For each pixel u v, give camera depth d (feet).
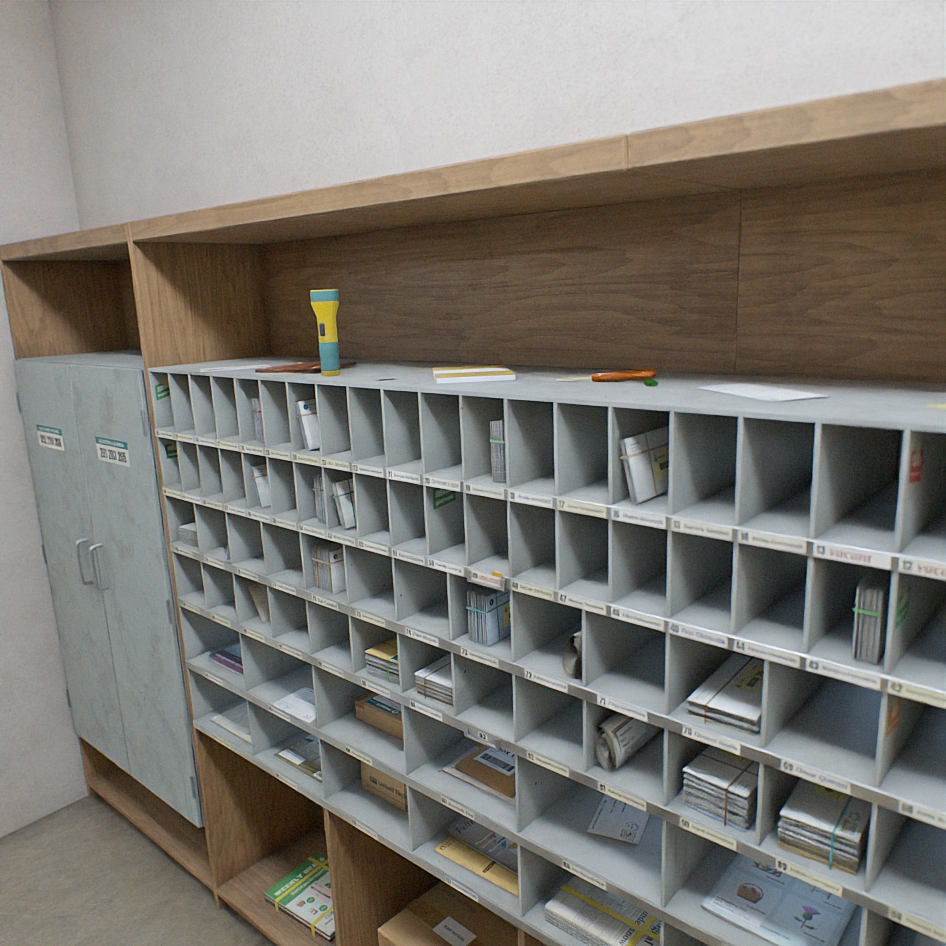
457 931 6.504
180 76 7.236
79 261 9.085
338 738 5.996
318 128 6.165
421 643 5.456
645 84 4.373
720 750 4.215
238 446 6.079
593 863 4.596
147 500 7.178
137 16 7.507
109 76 8.047
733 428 4.180
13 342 8.685
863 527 3.465
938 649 3.444
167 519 7.116
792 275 4.400
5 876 8.630
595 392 4.181
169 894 8.286
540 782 4.990
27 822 9.463
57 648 9.494
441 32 5.214
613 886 4.429
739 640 3.628
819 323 4.356
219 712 7.662
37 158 8.698
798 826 3.709
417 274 6.262
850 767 3.507
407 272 6.329
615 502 3.986
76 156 8.835
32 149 8.650
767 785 3.769
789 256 4.391
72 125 8.758
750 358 4.647
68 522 8.509
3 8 8.279
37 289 8.783
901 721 3.553
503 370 5.115
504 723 4.954
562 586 4.310
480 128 5.159
